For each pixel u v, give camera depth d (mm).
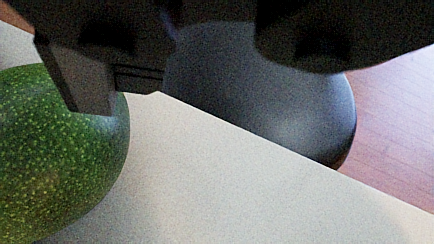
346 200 261
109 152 159
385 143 1556
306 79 732
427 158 1604
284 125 643
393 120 1661
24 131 139
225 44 701
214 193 226
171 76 615
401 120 1683
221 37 707
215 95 623
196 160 234
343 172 1379
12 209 137
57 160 143
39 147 140
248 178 241
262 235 222
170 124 241
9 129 137
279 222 232
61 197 145
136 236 195
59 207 147
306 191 252
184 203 215
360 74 1761
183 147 236
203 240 207
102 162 156
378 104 1685
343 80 783
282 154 262
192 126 247
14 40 233
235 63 683
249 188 237
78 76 60
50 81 153
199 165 233
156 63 66
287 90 695
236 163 244
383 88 1768
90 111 79
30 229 144
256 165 249
